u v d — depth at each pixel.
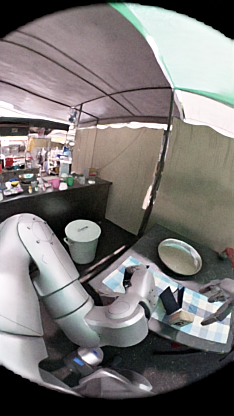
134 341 0.060
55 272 0.095
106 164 1.985
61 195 1.198
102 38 0.329
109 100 1.840
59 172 4.495
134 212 1.799
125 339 0.061
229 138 0.745
